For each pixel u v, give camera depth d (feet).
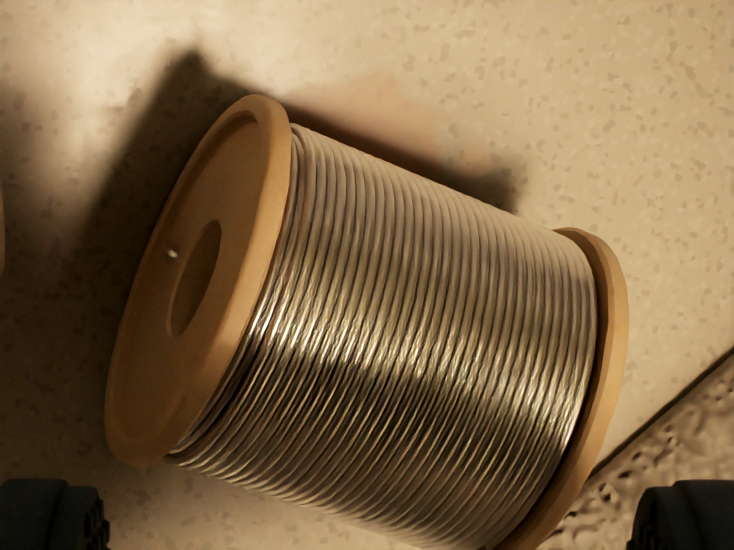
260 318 0.777
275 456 0.807
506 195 0.982
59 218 0.919
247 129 0.856
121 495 0.962
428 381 0.799
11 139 0.903
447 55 0.955
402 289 0.797
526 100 0.973
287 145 0.795
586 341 0.833
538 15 0.964
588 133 0.987
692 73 0.996
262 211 0.770
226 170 0.863
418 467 0.815
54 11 0.894
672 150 1.003
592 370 0.835
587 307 0.842
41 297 0.925
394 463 0.812
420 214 0.822
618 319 0.839
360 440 0.803
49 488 0.665
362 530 1.005
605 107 0.987
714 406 1.030
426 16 0.947
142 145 0.922
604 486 1.023
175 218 0.920
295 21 0.929
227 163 0.866
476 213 0.851
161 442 0.792
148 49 0.911
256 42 0.926
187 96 0.922
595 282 0.863
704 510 0.657
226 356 0.765
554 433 0.824
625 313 0.843
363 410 0.797
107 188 0.922
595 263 0.870
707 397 1.028
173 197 0.917
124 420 0.868
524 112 0.974
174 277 0.880
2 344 0.925
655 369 1.032
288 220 0.786
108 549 0.720
